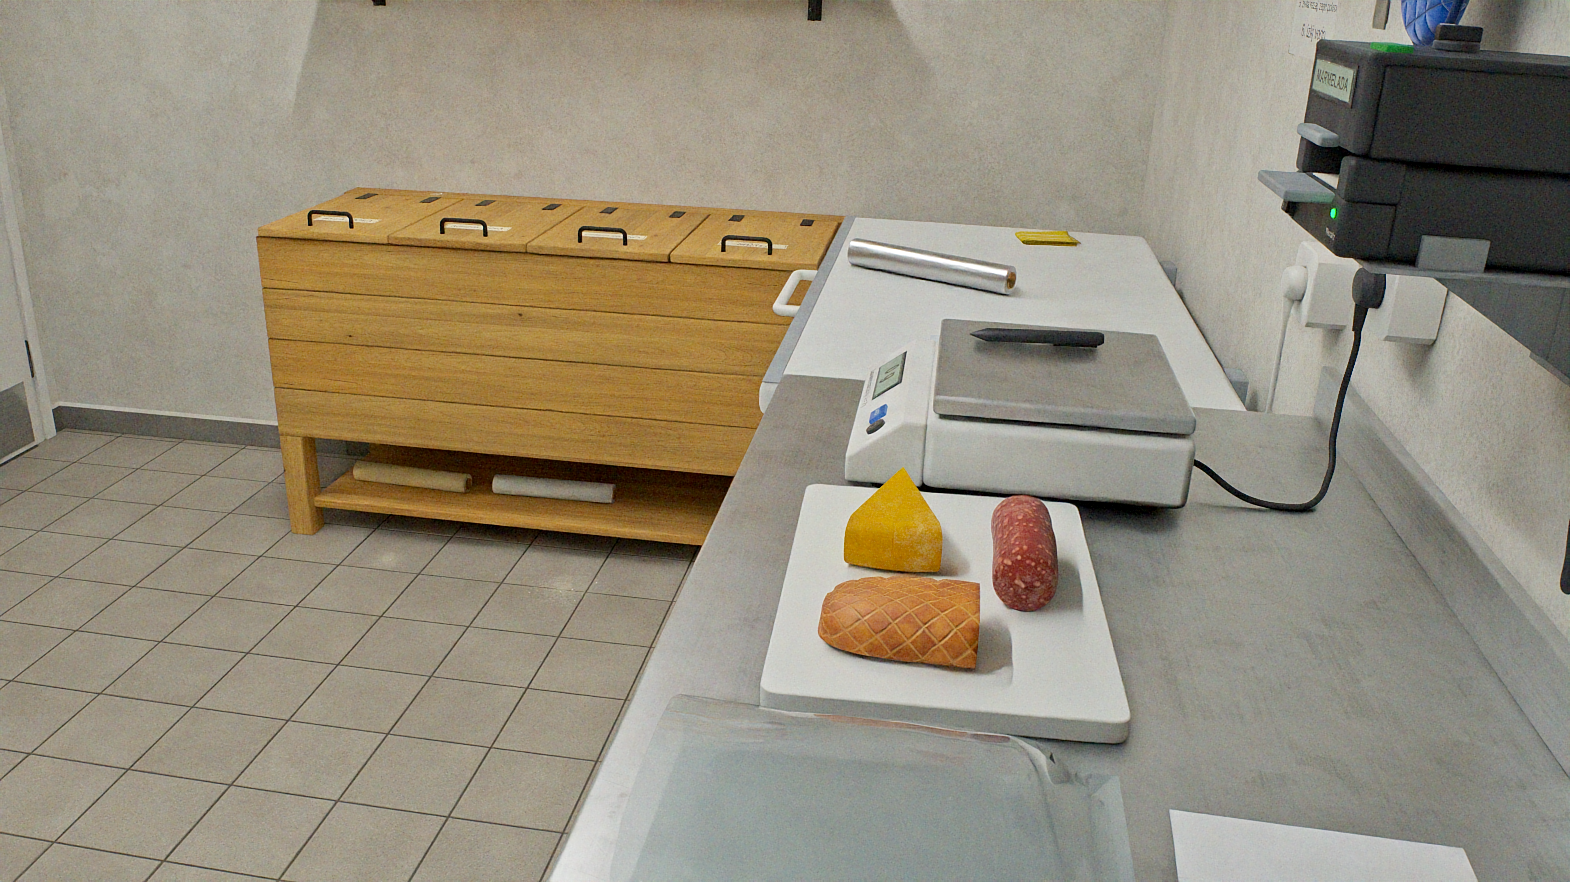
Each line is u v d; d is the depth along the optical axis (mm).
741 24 2899
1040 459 1103
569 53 2984
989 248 2339
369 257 2711
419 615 2666
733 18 2897
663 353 2689
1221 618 941
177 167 3246
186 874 1894
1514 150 714
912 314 1892
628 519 2936
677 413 2735
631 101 3004
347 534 3014
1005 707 789
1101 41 2793
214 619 2615
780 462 1201
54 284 3432
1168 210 2543
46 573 2771
